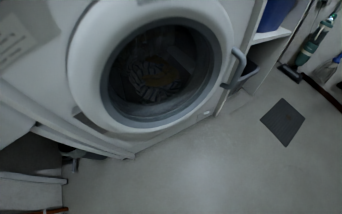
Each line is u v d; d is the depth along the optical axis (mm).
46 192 404
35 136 490
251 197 436
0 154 257
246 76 551
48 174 473
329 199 311
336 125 536
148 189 515
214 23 175
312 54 637
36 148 468
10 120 131
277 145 560
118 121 271
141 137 488
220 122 698
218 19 172
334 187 334
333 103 632
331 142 482
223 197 460
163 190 508
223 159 567
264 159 531
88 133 308
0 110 110
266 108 718
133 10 113
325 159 438
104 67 155
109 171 577
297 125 602
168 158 602
